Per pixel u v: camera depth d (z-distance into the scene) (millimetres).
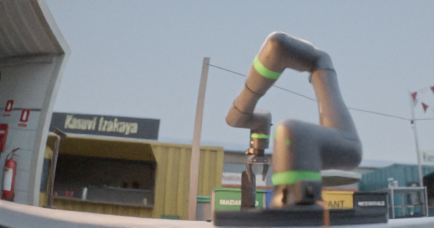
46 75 1906
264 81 1001
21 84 1761
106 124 5560
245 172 1750
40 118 1821
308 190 619
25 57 1808
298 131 704
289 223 597
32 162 1716
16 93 1721
